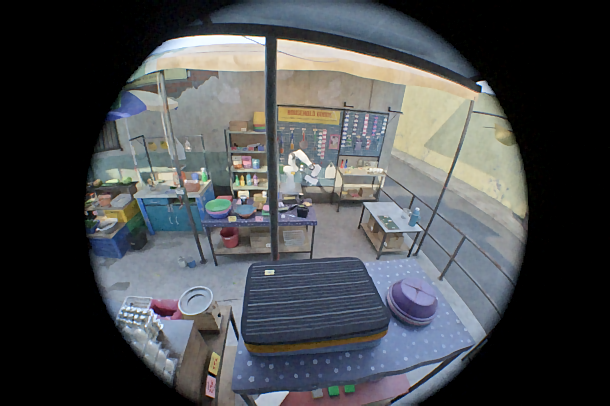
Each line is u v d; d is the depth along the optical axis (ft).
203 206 9.859
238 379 1.998
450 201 16.917
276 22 2.070
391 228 9.007
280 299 2.438
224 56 4.973
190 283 7.789
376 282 3.415
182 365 2.144
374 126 12.320
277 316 2.234
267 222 7.806
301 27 2.146
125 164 11.608
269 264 2.952
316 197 14.717
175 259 8.878
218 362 3.014
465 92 6.093
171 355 2.175
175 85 9.858
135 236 9.404
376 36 2.003
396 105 11.930
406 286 2.899
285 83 10.668
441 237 11.829
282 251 8.799
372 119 12.114
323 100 11.377
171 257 8.962
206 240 10.292
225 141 10.829
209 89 10.288
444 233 12.247
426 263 9.700
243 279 8.245
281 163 12.607
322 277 2.795
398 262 3.889
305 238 9.728
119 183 9.194
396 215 10.213
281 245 9.155
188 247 9.693
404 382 3.775
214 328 3.437
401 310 2.738
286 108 11.215
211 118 11.108
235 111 11.102
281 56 5.184
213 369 2.832
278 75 10.407
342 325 2.178
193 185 9.269
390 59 2.321
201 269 8.516
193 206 9.718
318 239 10.985
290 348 2.156
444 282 8.581
